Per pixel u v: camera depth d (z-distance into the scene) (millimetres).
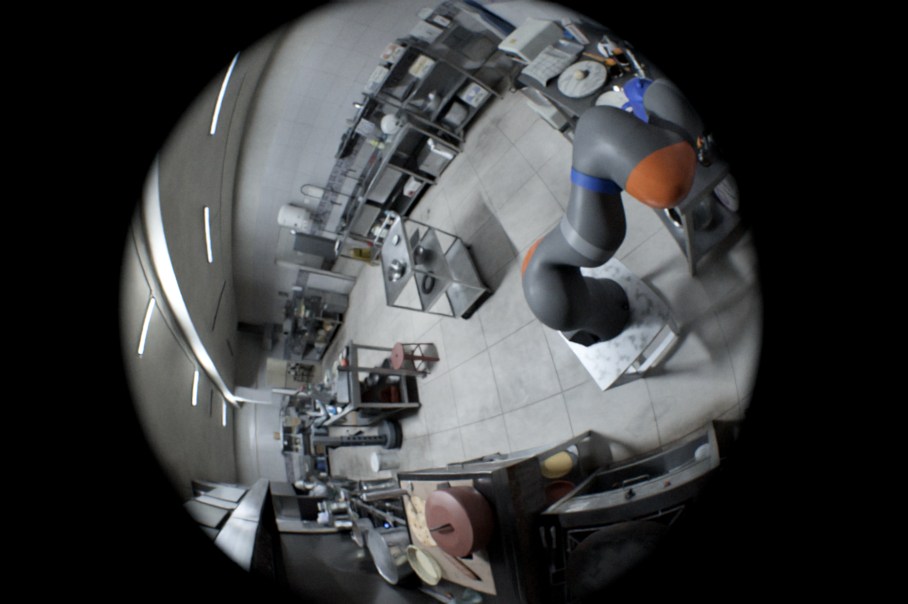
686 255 896
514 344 2098
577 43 744
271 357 7790
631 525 458
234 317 6064
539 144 2110
